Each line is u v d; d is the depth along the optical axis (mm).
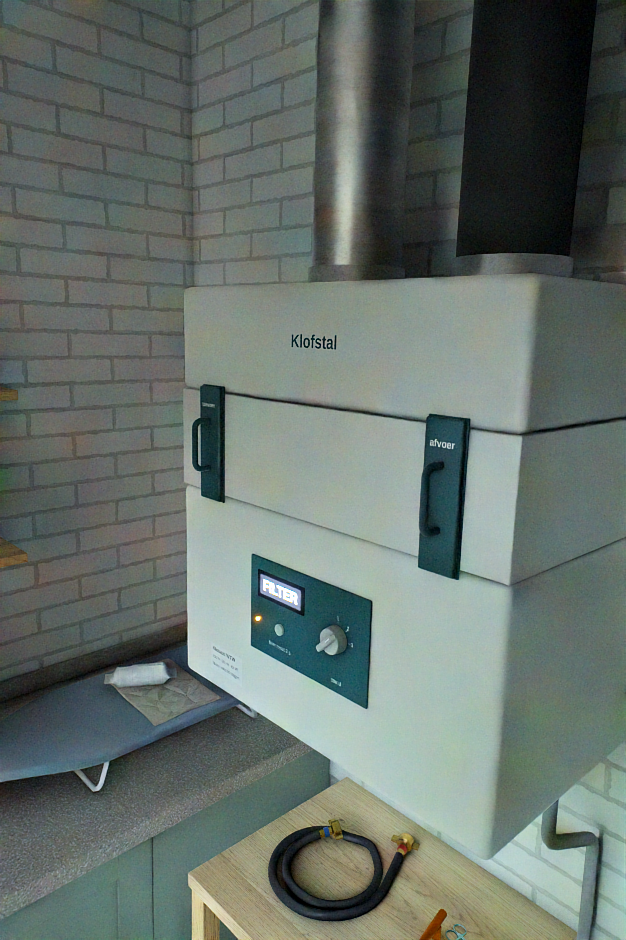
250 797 1551
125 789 1415
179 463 1979
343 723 1019
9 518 1677
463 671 848
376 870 1388
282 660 1100
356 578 963
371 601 944
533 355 742
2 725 1456
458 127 1265
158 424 1912
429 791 912
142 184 1768
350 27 1073
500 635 805
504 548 785
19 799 1381
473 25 939
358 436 928
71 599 1822
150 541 1956
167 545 1997
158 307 1854
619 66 1058
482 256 939
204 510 1217
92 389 1765
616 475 935
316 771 1693
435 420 820
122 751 1392
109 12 1648
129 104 1713
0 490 1651
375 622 947
